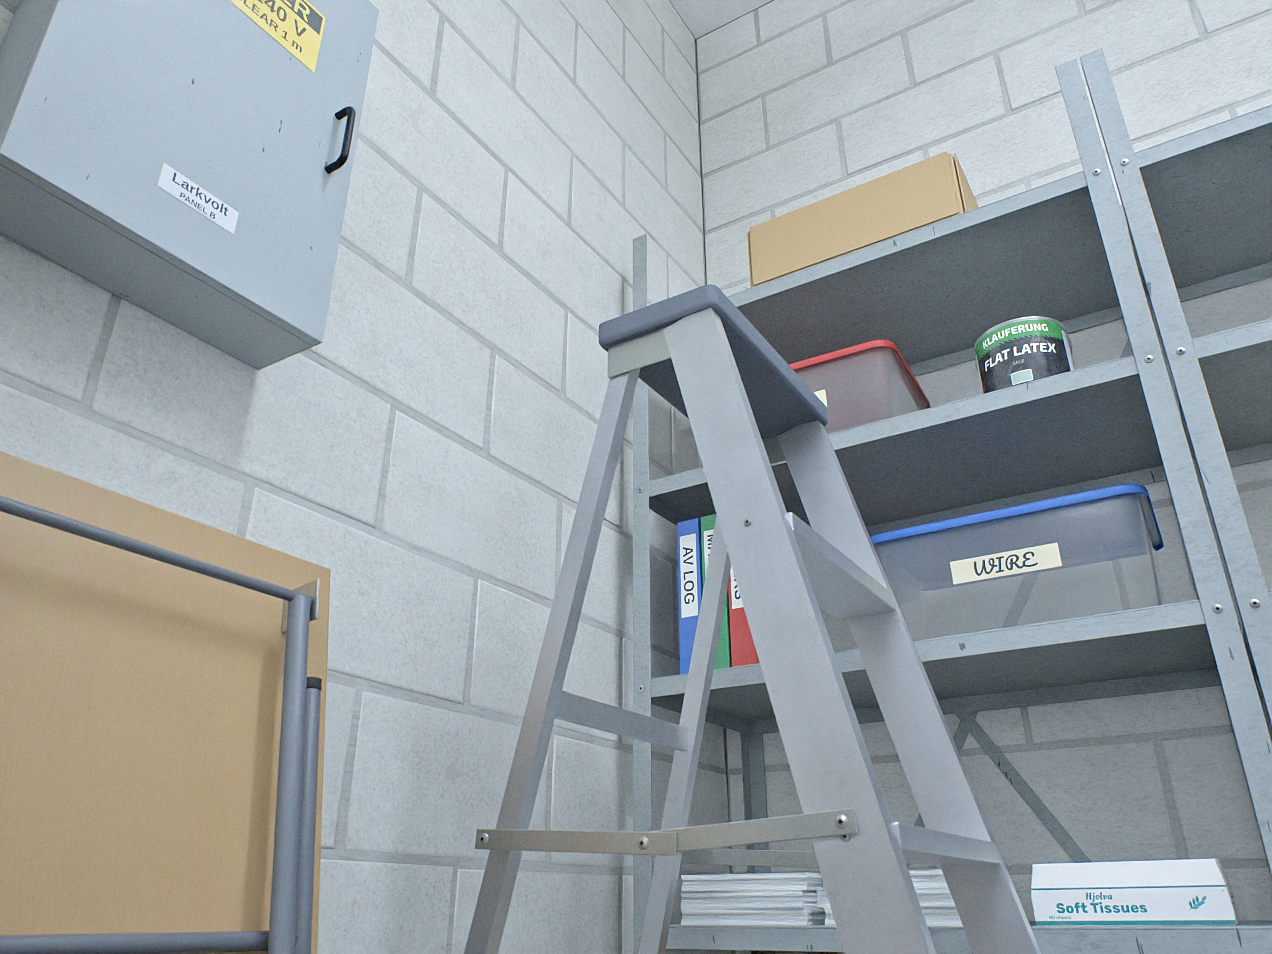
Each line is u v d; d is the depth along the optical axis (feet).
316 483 3.845
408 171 4.856
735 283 7.875
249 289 3.295
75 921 2.269
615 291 6.546
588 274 6.265
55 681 2.439
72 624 2.534
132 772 2.526
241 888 2.673
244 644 2.988
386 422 4.283
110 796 2.452
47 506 2.594
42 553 2.534
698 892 4.800
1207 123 6.155
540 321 5.619
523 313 5.479
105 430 3.116
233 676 2.910
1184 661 4.857
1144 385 4.329
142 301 3.290
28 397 2.923
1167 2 6.639
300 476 3.782
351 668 3.780
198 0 3.395
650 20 8.374
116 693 2.569
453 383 4.766
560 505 5.355
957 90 7.354
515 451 5.088
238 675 2.927
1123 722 5.166
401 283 4.606
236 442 3.554
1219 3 6.418
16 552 2.474
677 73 8.649
